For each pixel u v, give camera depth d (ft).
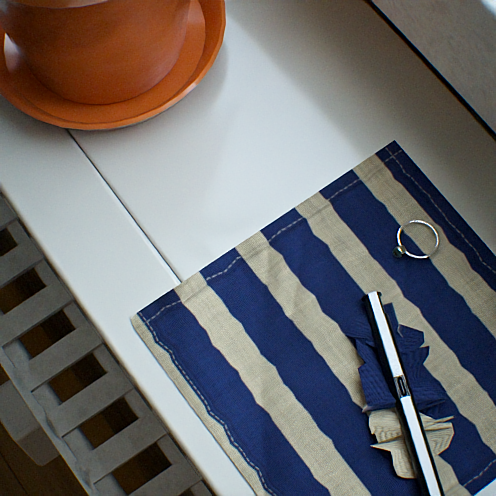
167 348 1.568
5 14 1.451
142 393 1.551
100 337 1.614
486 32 1.411
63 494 4.405
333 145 1.702
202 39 1.756
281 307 1.591
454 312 1.586
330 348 1.565
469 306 1.590
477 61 1.478
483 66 1.471
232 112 1.726
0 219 2.153
